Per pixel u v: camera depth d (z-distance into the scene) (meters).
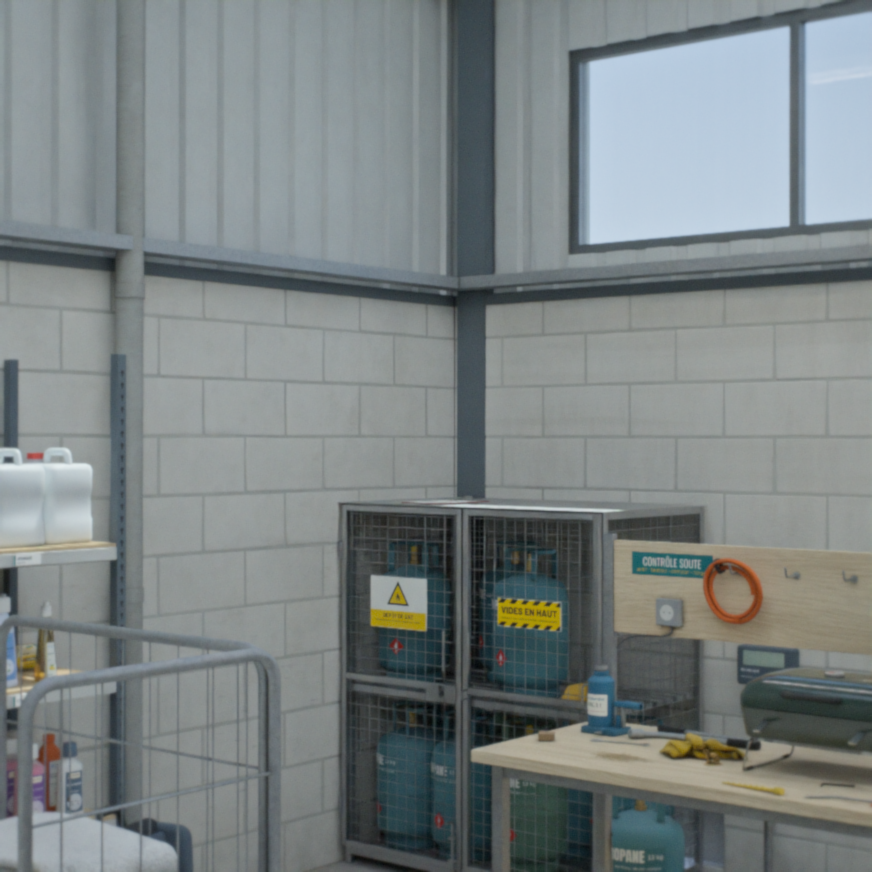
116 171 5.786
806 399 6.267
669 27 6.720
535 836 6.129
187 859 4.871
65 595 5.679
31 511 4.873
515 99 7.228
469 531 6.339
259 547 6.421
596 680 5.060
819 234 6.310
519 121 7.224
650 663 6.242
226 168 6.345
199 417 6.170
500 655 6.338
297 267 6.413
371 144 7.014
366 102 6.988
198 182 6.231
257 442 6.409
